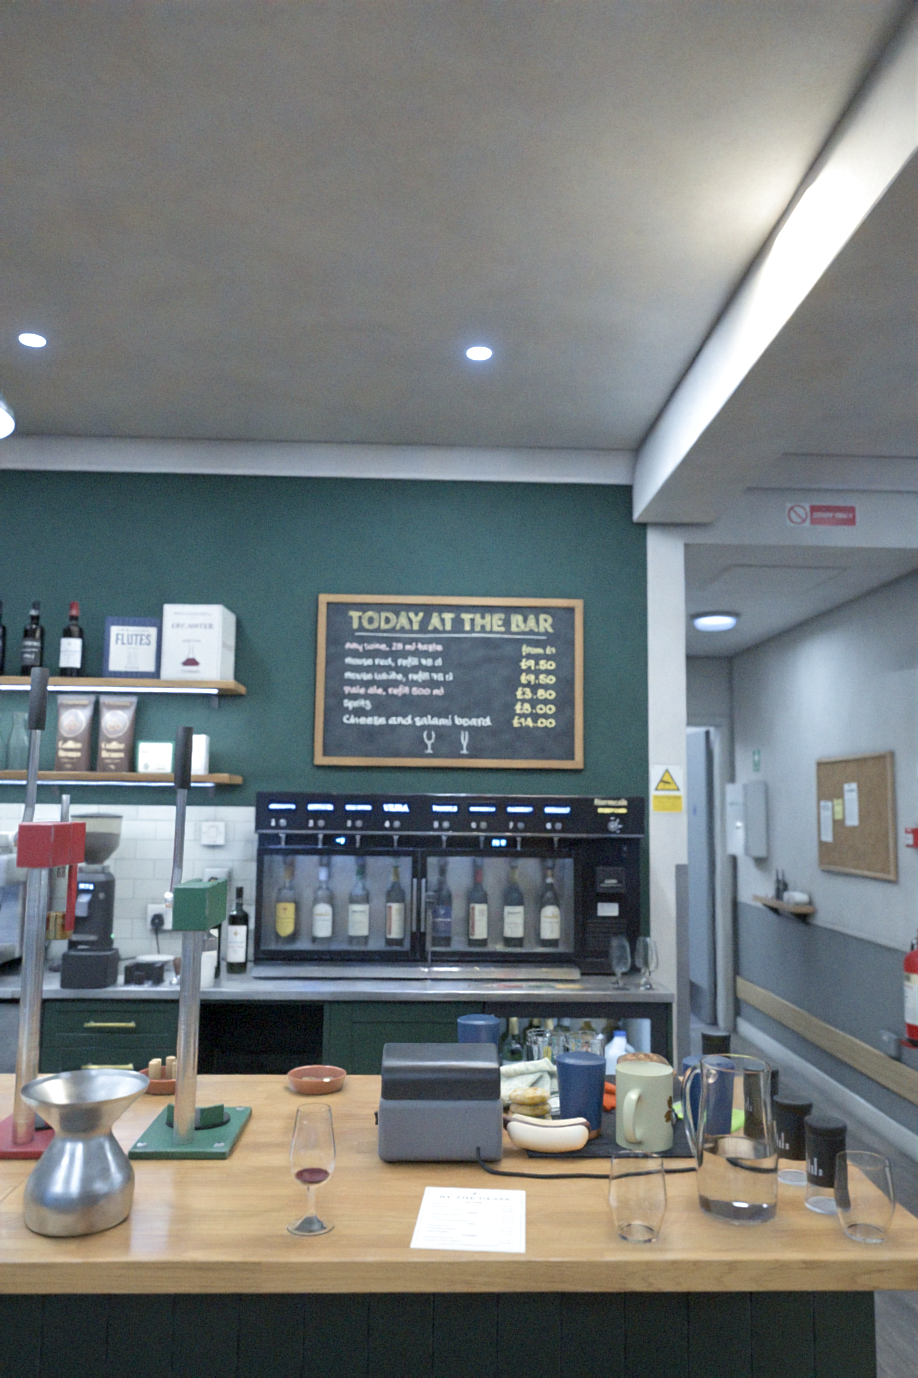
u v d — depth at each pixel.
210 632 3.822
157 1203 1.453
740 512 4.196
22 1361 1.485
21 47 1.949
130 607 4.056
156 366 3.372
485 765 4.016
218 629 3.823
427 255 2.668
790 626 6.050
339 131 2.180
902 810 4.669
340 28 1.890
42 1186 1.346
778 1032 6.215
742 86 2.027
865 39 1.899
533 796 3.606
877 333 2.490
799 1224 1.410
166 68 1.999
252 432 3.963
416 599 4.081
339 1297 1.511
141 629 3.856
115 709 3.905
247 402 3.666
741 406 2.953
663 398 3.580
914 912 4.539
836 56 1.943
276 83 2.037
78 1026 3.279
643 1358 1.518
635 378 3.416
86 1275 1.268
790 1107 1.572
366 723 4.029
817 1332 1.531
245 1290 1.273
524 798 3.603
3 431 1.781
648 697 4.094
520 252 2.647
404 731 4.031
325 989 3.302
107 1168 1.373
